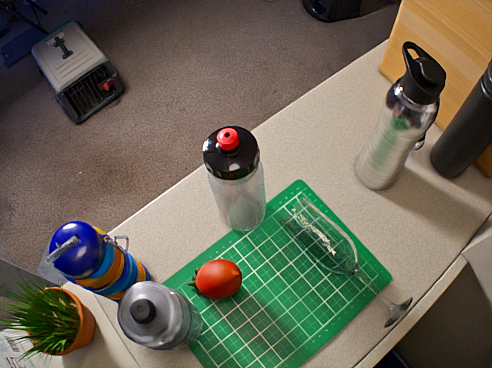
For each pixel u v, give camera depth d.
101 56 1.625
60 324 0.512
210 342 0.496
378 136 0.500
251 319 0.510
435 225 0.565
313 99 0.682
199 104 1.830
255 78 1.896
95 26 2.152
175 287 0.533
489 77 0.414
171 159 1.694
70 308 0.529
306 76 1.896
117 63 1.986
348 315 0.507
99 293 0.429
